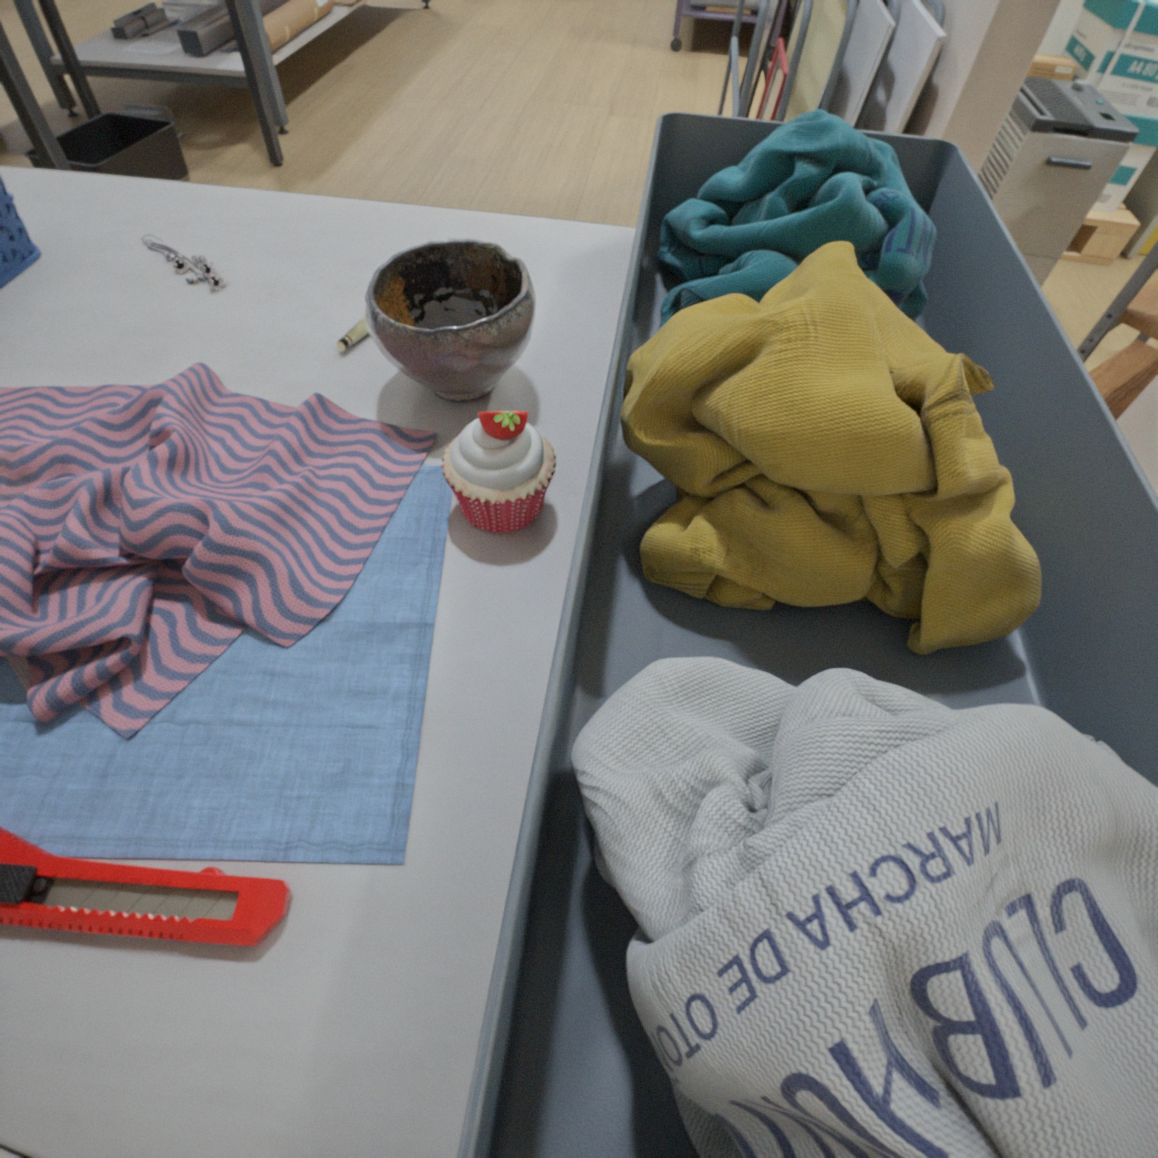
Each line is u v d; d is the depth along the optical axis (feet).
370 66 10.584
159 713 1.075
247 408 1.551
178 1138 0.755
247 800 0.997
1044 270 5.681
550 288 1.931
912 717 0.693
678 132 1.917
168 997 0.841
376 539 1.315
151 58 8.392
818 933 0.510
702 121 1.885
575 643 1.112
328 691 1.114
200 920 0.863
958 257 1.696
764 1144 0.575
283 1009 0.838
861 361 0.986
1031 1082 0.457
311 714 1.086
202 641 1.154
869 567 1.104
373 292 1.430
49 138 4.950
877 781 0.570
